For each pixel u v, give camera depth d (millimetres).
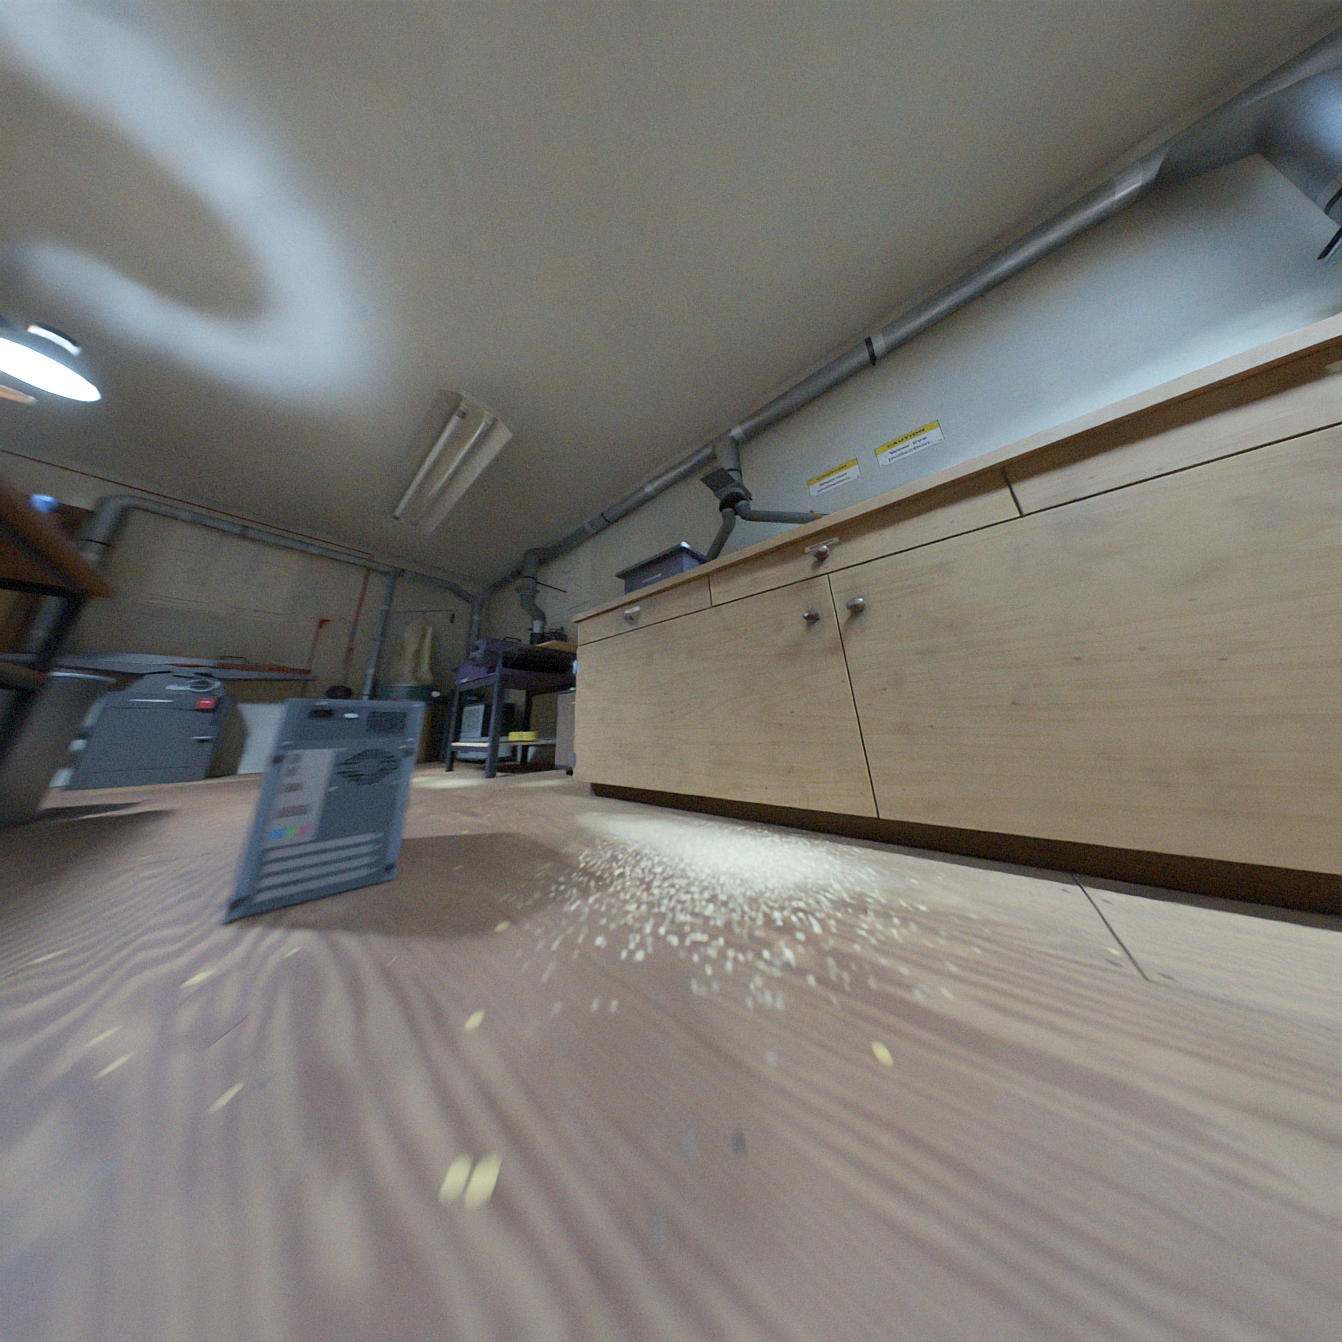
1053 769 462
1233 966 291
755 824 756
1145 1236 141
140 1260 141
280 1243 145
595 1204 155
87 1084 215
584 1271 136
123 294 1300
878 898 420
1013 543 535
